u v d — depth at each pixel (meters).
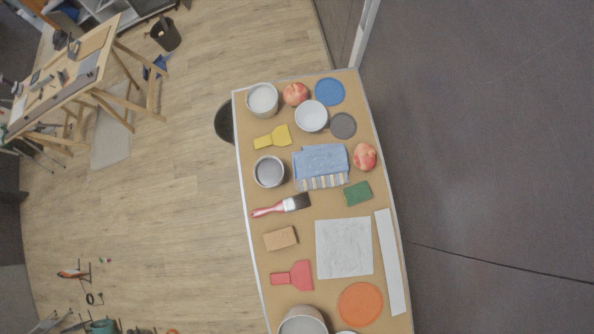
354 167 0.790
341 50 1.372
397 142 0.859
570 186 0.195
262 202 0.765
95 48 0.942
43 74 0.950
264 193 0.771
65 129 1.505
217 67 1.788
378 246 0.733
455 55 0.419
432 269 0.690
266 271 0.716
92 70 0.898
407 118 0.735
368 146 0.727
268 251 0.704
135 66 1.828
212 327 1.353
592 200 0.158
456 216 0.532
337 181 0.755
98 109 1.692
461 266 0.516
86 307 1.307
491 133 0.366
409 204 0.837
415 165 0.741
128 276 1.408
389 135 0.926
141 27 1.955
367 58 0.973
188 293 1.404
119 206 1.532
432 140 0.605
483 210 0.420
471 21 0.335
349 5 1.005
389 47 0.734
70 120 1.721
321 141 0.810
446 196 0.574
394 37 0.677
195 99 1.725
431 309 0.700
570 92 0.175
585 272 0.160
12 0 1.716
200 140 1.649
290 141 0.801
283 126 0.813
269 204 0.764
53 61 0.952
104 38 0.955
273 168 0.728
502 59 0.291
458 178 0.507
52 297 1.285
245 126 0.822
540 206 0.258
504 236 0.352
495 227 0.380
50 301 1.272
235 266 1.458
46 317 1.220
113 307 1.335
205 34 1.878
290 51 1.813
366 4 0.759
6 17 1.390
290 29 1.869
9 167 1.438
